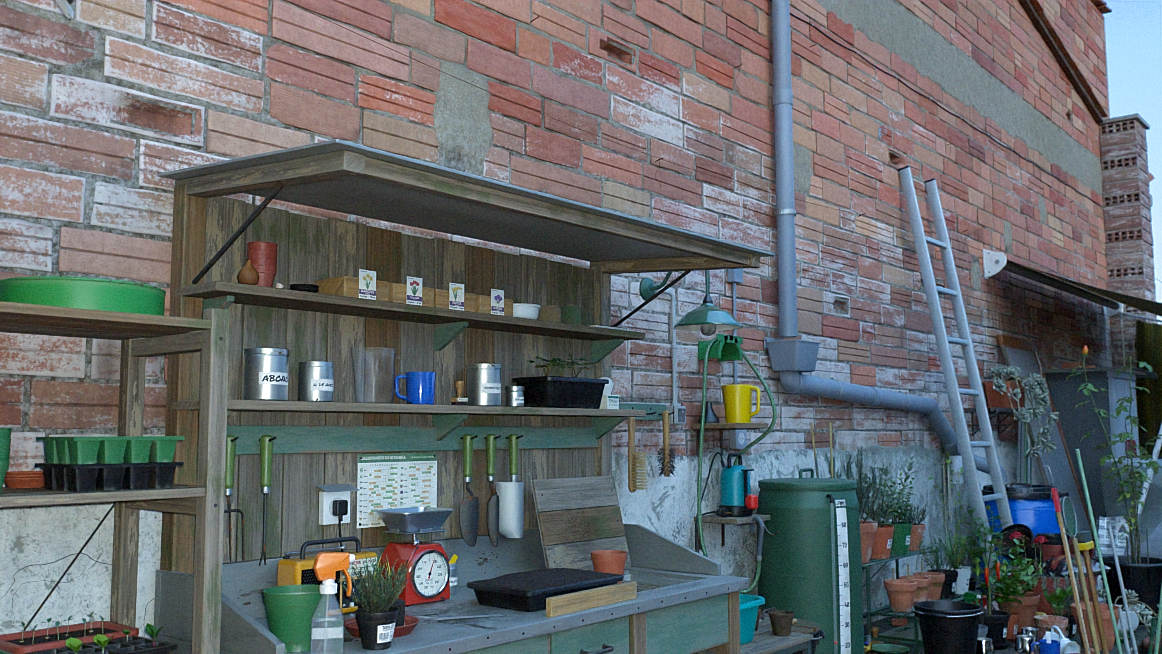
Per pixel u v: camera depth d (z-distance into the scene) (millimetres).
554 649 2502
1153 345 8991
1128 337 9148
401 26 3007
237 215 2504
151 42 2413
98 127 2304
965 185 6611
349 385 2726
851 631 3990
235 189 2266
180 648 2217
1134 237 9176
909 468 4837
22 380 2141
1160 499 6588
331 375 2532
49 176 2208
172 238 2390
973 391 5691
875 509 4775
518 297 3251
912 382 5725
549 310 3191
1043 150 7993
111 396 2279
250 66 2607
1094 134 9291
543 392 3112
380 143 2918
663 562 3330
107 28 2331
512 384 3204
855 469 5093
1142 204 9249
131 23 2375
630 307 3778
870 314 5358
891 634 4666
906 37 5992
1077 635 4763
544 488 3145
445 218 2780
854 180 5319
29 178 2176
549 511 3144
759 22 4661
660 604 2788
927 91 6198
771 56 4727
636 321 3795
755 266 3170
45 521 2152
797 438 4675
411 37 3034
